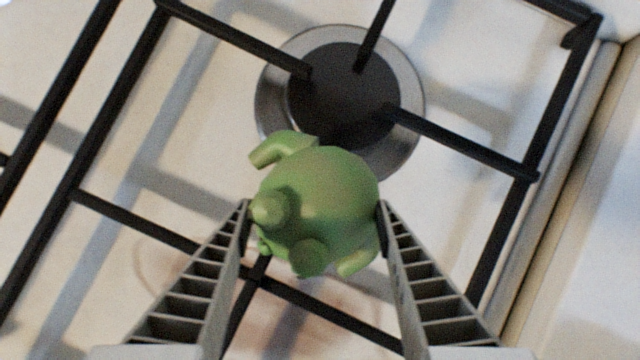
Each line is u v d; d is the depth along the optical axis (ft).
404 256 0.574
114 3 1.001
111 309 1.042
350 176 0.665
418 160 1.104
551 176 1.096
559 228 1.049
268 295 1.059
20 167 0.954
